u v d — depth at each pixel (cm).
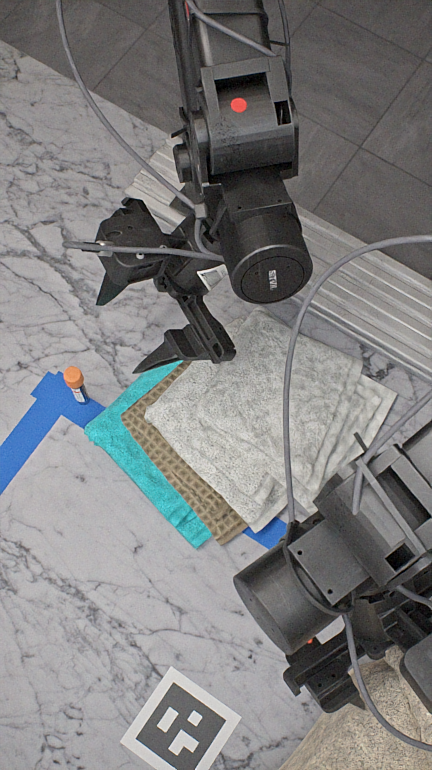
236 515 83.9
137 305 92.6
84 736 78.3
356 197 200.4
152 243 66.8
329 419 84.6
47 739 78.1
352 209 199.3
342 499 51.4
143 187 94.6
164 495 83.2
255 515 83.1
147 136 99.8
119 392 89.3
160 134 99.9
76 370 81.5
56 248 94.7
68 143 99.2
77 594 82.4
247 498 82.9
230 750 78.1
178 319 92.2
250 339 86.1
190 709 79.2
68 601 82.2
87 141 99.4
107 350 90.8
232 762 77.8
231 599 82.6
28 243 94.8
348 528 51.6
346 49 214.5
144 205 77.5
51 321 91.8
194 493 83.6
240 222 64.6
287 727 78.9
